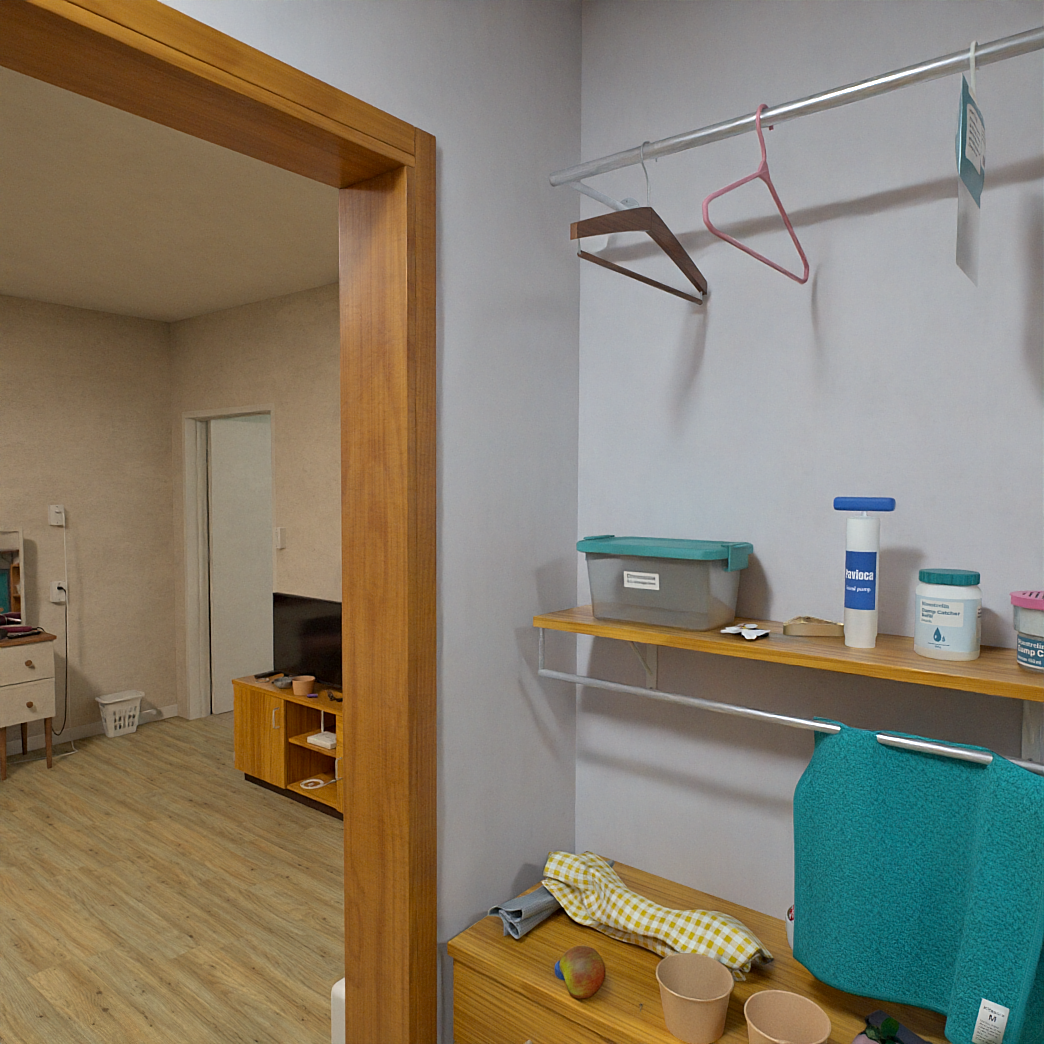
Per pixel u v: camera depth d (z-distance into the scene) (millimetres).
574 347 1694
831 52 1361
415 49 1305
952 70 1036
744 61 1457
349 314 1385
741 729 1510
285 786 3995
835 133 1362
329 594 4371
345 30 1193
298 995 2503
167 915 2960
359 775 1417
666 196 1566
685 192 1540
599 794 1720
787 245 1420
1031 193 1189
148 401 5240
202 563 5383
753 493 1478
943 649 1139
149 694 5317
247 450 5606
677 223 1553
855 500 1228
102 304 4793
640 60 1590
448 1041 1458
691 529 1560
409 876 1347
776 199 1243
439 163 1358
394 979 1378
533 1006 1285
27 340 4665
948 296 1263
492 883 1542
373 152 1234
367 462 1370
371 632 1381
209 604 5636
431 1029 1404
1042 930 991
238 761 4245
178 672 5441
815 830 1192
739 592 1502
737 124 1214
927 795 1107
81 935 2827
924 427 1292
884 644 1249
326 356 4307
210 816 3832
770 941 1401
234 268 3964
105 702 4923
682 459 1566
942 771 1091
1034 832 990
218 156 2592
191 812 3877
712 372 1519
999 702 1241
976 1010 1027
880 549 1342
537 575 1620
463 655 1452
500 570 1527
